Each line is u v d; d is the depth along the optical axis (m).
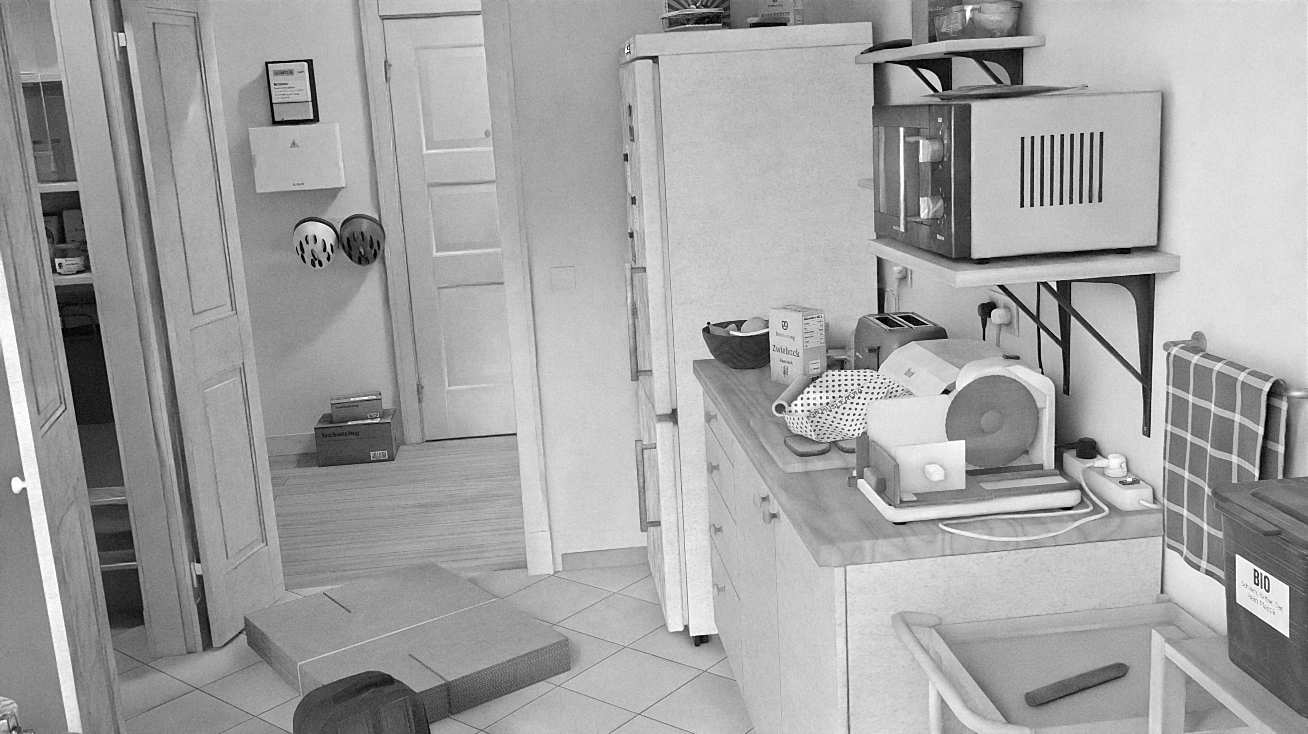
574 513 4.289
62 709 2.781
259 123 5.743
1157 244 1.989
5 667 2.514
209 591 3.783
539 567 4.295
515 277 4.081
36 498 2.397
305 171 5.688
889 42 2.889
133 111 3.617
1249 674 1.406
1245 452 1.657
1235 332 1.785
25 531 2.659
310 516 5.087
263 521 4.097
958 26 2.380
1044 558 2.002
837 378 2.565
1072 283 2.316
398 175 5.891
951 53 2.444
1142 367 2.044
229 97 5.705
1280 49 1.628
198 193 3.743
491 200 5.936
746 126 3.338
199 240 3.744
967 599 2.003
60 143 3.860
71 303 3.921
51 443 2.524
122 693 3.574
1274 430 1.629
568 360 4.174
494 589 4.193
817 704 2.182
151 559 3.738
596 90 3.999
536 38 3.946
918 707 2.034
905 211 2.011
